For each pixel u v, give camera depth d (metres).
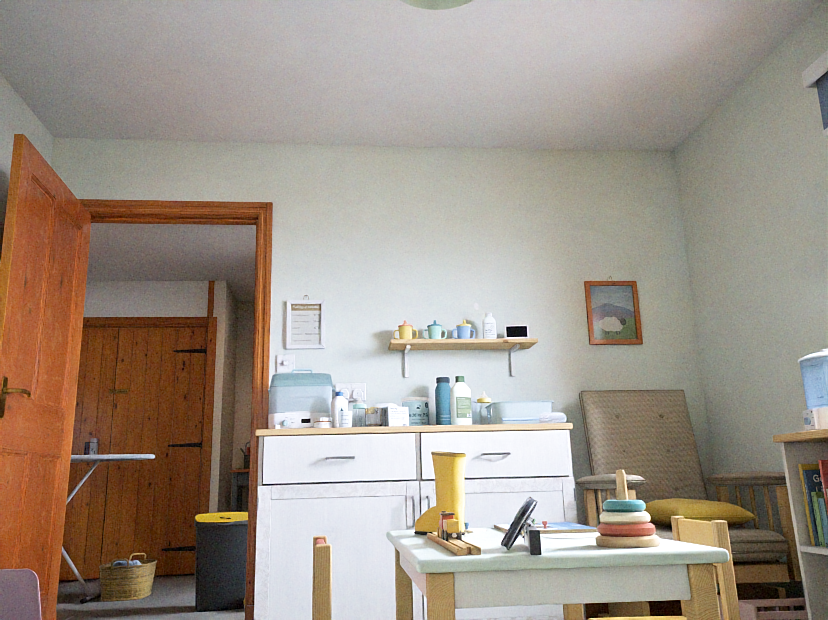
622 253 3.857
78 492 5.725
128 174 3.686
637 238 3.887
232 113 3.499
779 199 3.081
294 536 2.835
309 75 3.197
